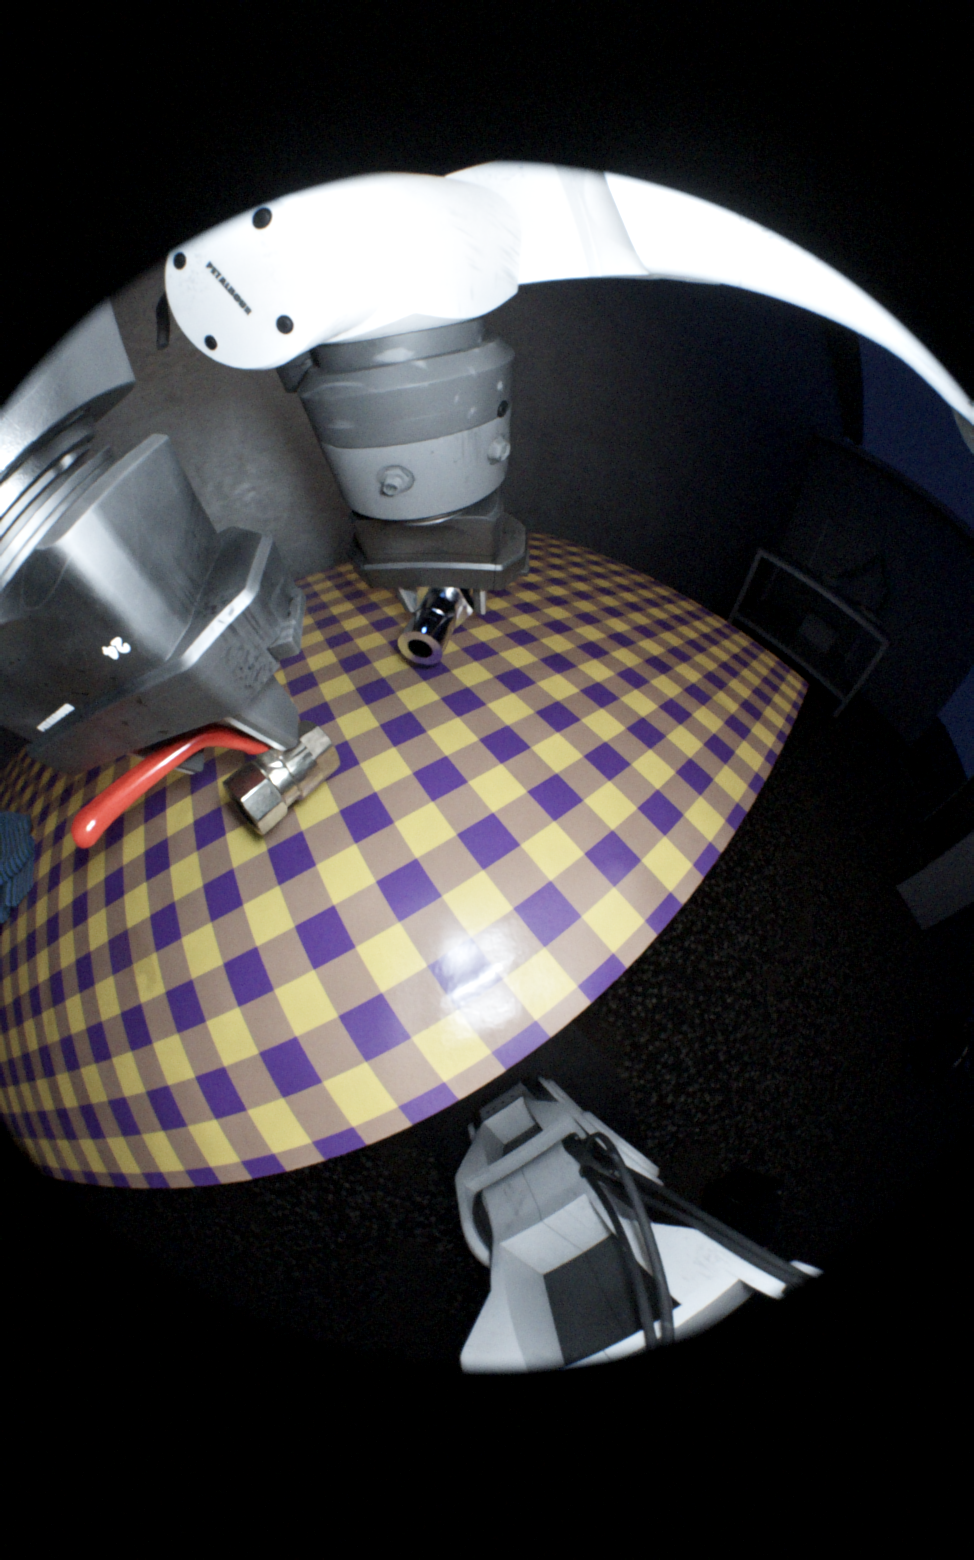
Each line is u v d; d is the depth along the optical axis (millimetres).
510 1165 206
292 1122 94
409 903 188
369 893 189
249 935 161
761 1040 629
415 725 278
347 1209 305
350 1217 285
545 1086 431
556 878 203
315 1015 140
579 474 788
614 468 822
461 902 191
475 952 173
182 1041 105
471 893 195
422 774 247
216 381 180
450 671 327
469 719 286
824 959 764
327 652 344
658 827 229
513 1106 371
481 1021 148
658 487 981
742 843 1110
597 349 425
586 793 245
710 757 278
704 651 410
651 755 273
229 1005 131
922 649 1353
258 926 166
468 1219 122
